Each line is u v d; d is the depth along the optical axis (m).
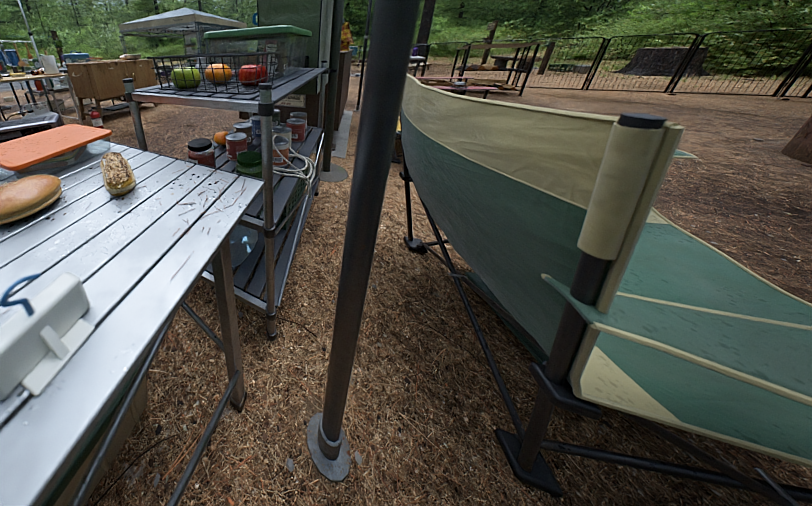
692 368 0.344
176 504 0.289
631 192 0.210
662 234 0.579
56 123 1.607
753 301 0.443
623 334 0.241
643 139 0.195
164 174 0.441
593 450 0.399
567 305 0.281
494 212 0.352
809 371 0.216
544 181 0.283
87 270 0.250
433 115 0.464
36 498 0.122
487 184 0.354
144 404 0.511
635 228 0.219
